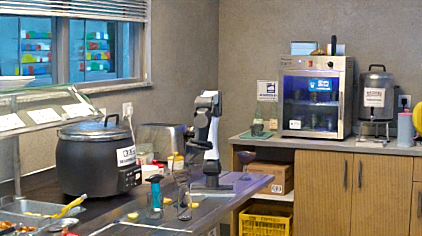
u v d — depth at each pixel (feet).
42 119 6.217
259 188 9.699
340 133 13.100
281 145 13.128
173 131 10.288
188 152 8.100
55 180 8.802
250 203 15.065
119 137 7.847
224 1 14.946
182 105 13.301
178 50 12.924
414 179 12.457
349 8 14.076
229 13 14.951
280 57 13.257
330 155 12.913
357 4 14.008
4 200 7.621
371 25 13.983
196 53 13.857
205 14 14.207
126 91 10.911
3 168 7.771
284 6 14.523
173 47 12.679
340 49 13.502
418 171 12.410
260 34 14.794
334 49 13.021
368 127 14.279
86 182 7.665
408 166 12.458
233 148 13.647
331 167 12.943
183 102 13.342
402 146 12.641
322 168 13.004
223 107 15.337
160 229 7.228
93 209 7.386
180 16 12.900
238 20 14.908
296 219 13.334
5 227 6.705
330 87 13.052
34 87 6.603
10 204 7.422
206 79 14.527
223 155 15.517
